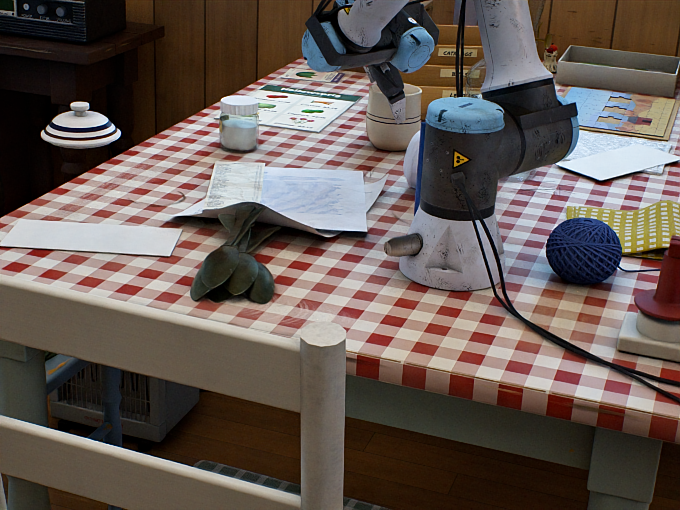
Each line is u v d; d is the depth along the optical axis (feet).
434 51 6.759
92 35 8.499
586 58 8.081
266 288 4.276
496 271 4.456
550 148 4.559
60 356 5.852
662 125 6.715
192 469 3.057
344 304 4.255
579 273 4.435
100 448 3.136
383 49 4.934
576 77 7.590
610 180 5.772
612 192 5.599
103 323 2.908
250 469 7.626
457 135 4.241
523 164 4.488
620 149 6.213
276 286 4.376
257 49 9.175
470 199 4.177
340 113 6.651
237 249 4.542
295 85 7.257
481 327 4.128
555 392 3.712
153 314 2.839
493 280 4.459
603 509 4.027
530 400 3.744
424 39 4.989
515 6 4.512
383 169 5.763
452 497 7.436
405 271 4.510
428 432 4.229
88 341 2.958
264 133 6.247
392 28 4.926
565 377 3.806
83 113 4.429
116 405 6.387
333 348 2.663
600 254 4.405
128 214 5.011
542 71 4.546
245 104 5.813
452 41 6.881
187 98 9.542
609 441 3.906
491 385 3.773
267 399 2.818
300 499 2.954
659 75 7.415
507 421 4.102
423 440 8.066
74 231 4.778
